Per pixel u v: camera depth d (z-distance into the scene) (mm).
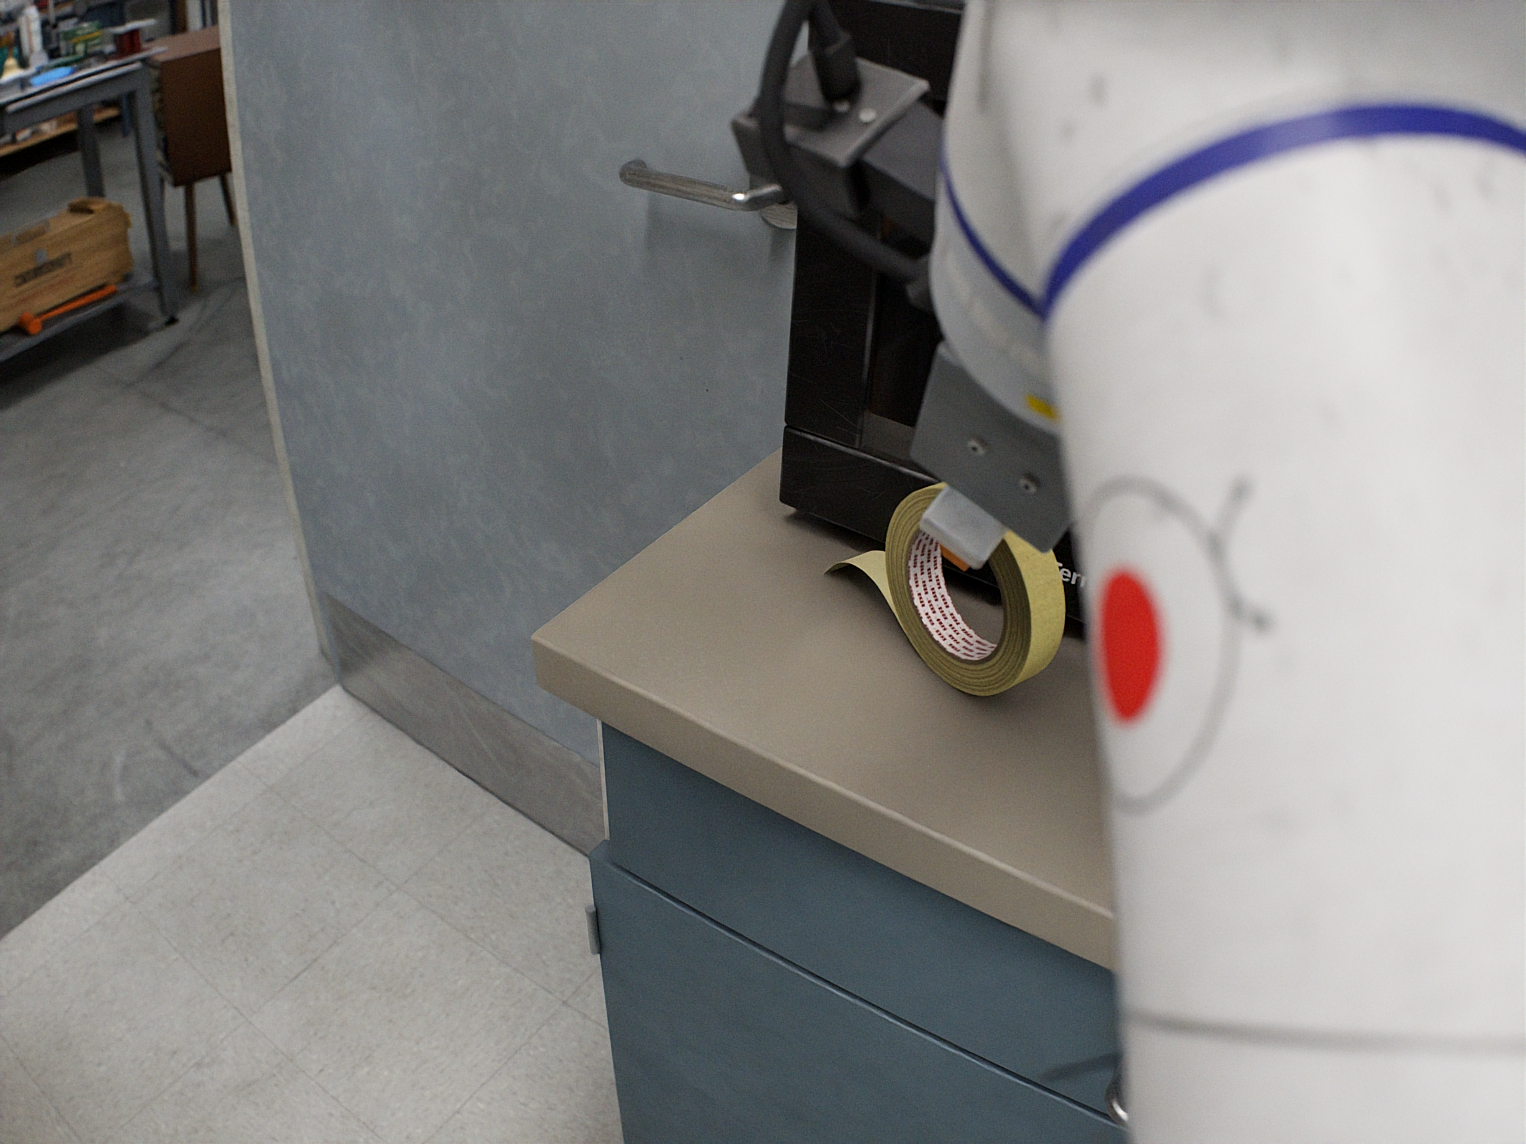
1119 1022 464
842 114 288
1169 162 131
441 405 1223
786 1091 676
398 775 1640
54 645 1823
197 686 1768
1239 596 119
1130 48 138
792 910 561
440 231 1084
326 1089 1192
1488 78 114
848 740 476
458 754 1616
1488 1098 85
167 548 2091
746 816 541
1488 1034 87
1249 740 115
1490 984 89
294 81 1113
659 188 819
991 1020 516
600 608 543
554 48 882
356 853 1508
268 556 2083
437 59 968
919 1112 600
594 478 1123
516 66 916
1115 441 141
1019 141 168
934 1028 546
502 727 1489
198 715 1711
